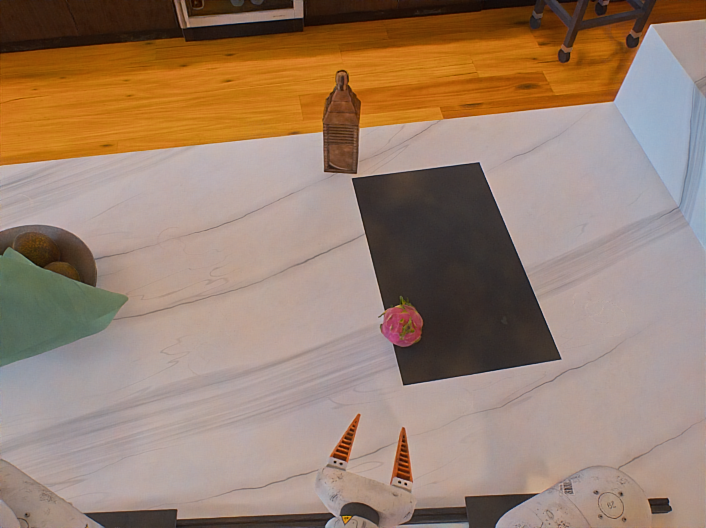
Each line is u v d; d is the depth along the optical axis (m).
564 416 1.064
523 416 1.063
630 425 1.055
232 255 1.253
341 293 1.203
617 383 1.100
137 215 1.310
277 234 1.285
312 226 1.298
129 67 2.928
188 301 1.189
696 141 1.257
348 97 1.231
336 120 1.258
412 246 1.267
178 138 2.656
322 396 1.080
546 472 1.008
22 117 2.722
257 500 0.978
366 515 0.730
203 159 1.407
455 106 2.792
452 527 0.958
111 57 2.969
